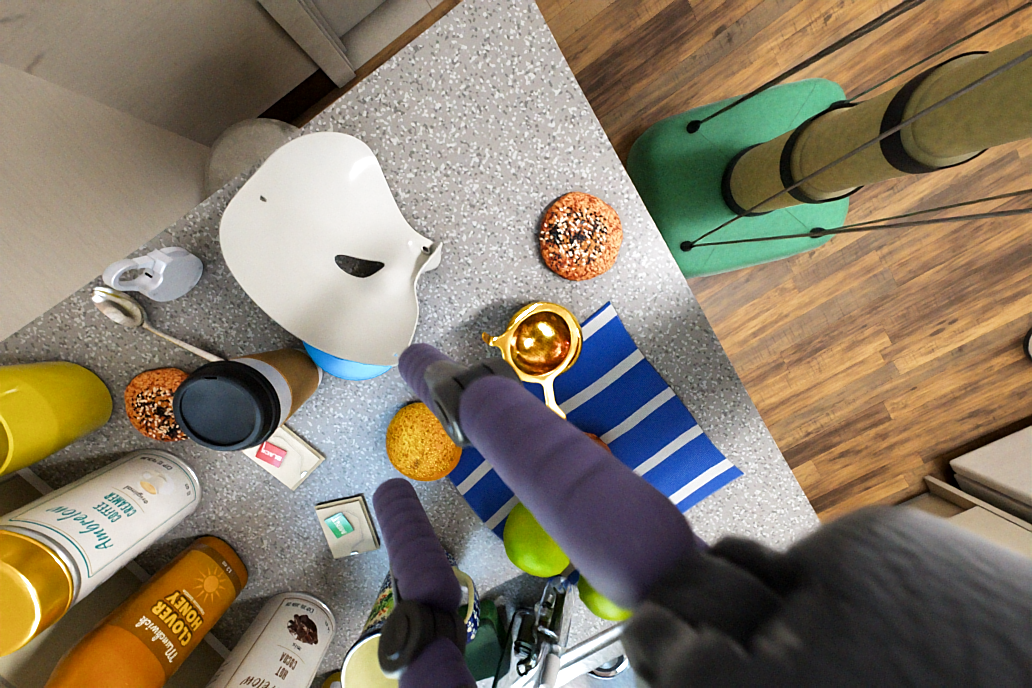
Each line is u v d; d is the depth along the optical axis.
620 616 0.353
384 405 0.372
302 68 0.986
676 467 0.388
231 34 0.805
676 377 0.368
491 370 0.077
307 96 1.079
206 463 0.384
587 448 0.053
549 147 0.322
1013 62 0.400
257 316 0.352
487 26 0.303
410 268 0.312
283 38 0.880
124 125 0.804
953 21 1.101
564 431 0.056
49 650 0.338
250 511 0.396
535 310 0.309
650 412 0.375
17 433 0.298
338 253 0.299
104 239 0.606
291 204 0.284
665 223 1.044
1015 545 1.146
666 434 0.380
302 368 0.320
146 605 0.326
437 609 0.092
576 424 0.376
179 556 0.372
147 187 0.752
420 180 0.327
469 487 0.391
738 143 0.992
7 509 0.360
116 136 0.765
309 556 0.409
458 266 0.343
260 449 0.372
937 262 1.243
